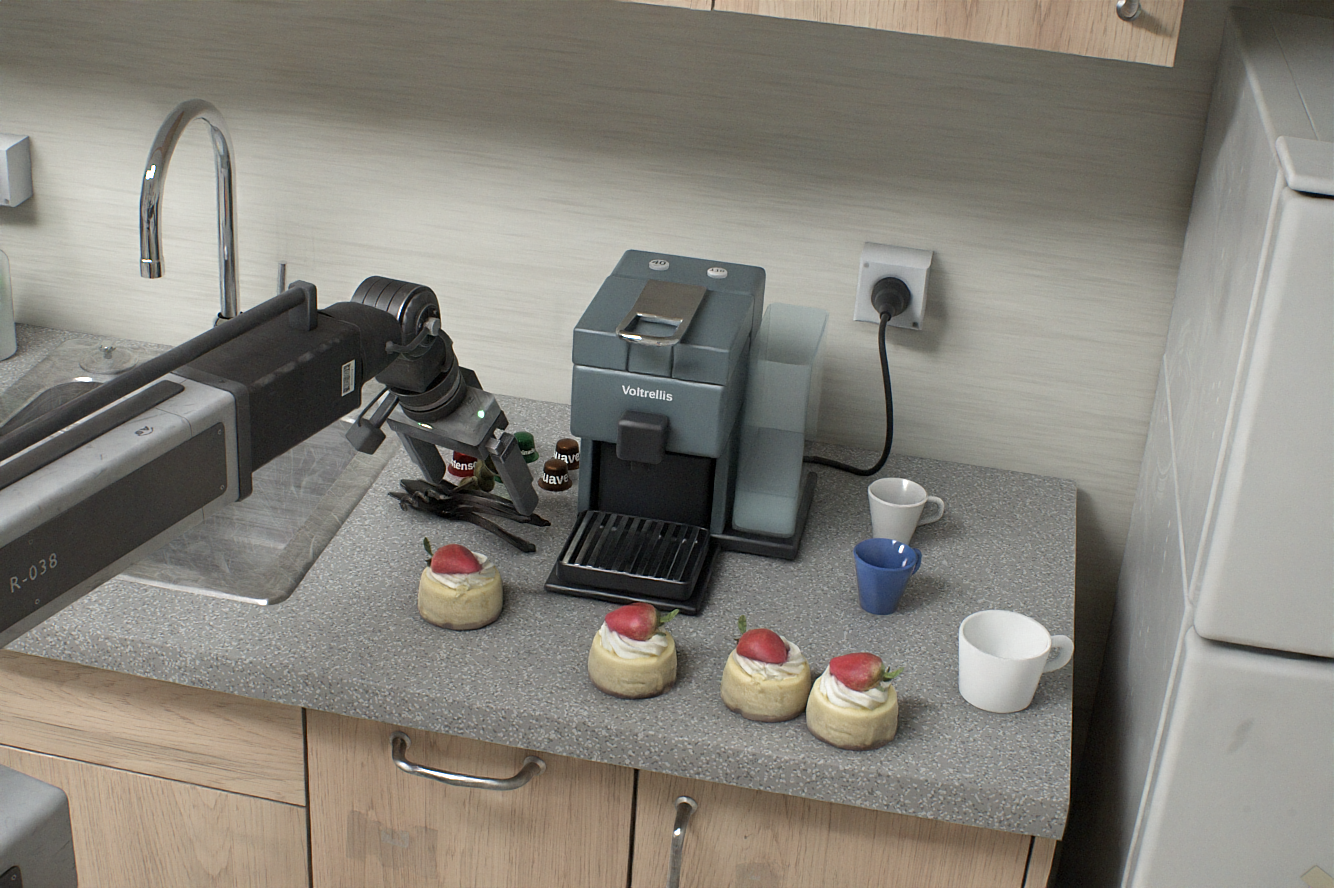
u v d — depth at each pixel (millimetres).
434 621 1730
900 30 1594
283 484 2143
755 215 2046
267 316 1477
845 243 2039
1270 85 1540
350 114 2089
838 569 1874
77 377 2142
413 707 1645
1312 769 1470
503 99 2046
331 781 1753
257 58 2082
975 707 1671
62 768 1818
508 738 1639
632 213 2073
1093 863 1890
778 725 1628
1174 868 1536
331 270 2178
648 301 1797
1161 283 1986
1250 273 1411
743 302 1835
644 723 1618
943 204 1998
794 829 1669
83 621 1696
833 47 1948
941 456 2125
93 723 1784
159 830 1827
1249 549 1400
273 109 2105
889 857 1662
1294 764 1471
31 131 2178
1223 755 1481
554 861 1740
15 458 1281
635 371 1758
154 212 1867
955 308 2045
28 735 1809
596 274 2113
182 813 1810
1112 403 2056
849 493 2019
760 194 2034
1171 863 1535
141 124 2145
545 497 1967
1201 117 1901
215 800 1794
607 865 1730
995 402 2083
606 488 1886
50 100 2155
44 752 1819
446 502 1907
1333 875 1509
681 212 2061
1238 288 1466
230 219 2064
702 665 1705
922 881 1666
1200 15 1857
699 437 1774
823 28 1942
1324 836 1494
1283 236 1296
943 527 1965
